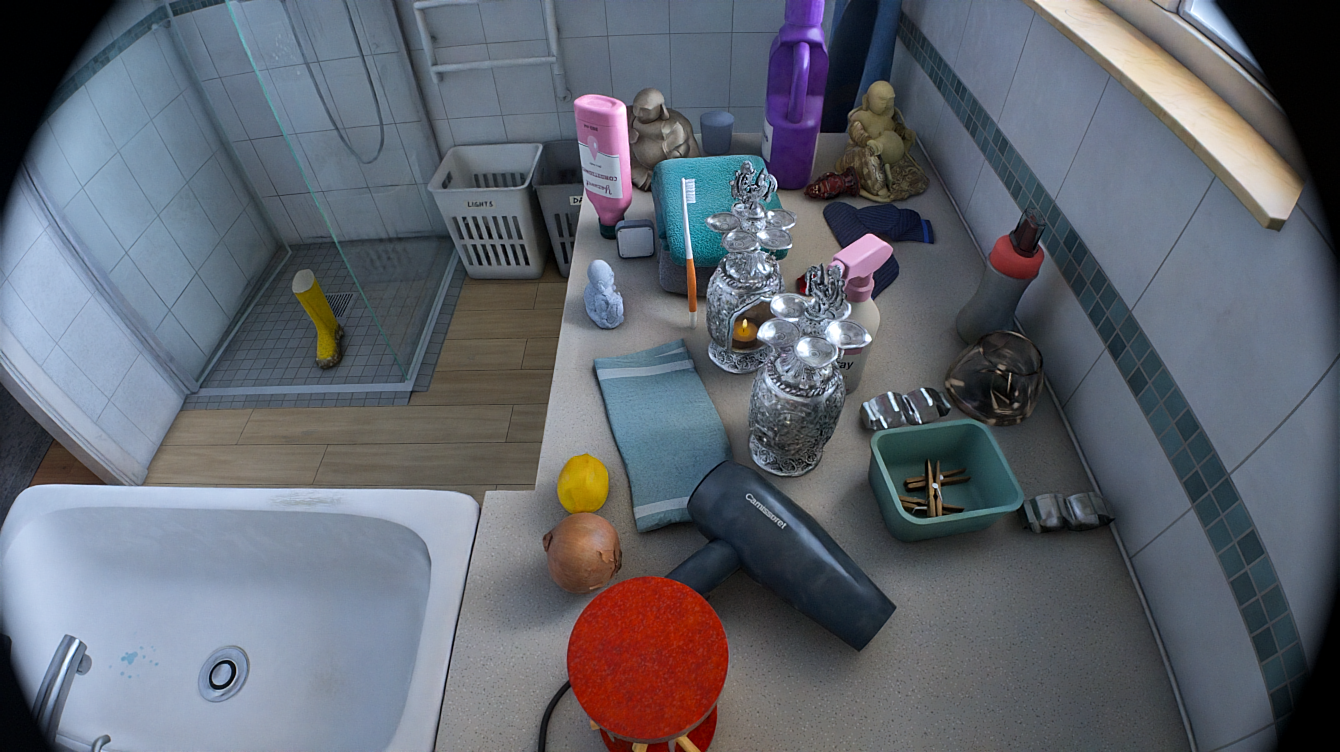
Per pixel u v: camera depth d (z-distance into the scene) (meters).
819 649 0.539
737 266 0.653
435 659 0.543
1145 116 0.522
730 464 0.570
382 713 0.635
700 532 0.573
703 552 0.546
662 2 1.770
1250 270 0.417
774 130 0.925
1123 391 0.586
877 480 0.610
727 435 0.690
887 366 0.748
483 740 0.499
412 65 1.903
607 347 0.784
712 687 0.349
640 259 0.895
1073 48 0.621
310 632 0.698
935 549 0.595
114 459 1.638
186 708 0.638
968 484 0.634
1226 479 0.451
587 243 0.924
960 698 0.506
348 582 0.726
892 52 1.074
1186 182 0.479
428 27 1.814
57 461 1.808
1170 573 0.515
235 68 1.872
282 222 2.390
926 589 0.570
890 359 0.756
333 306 2.214
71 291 1.478
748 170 0.570
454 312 2.172
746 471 0.562
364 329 2.128
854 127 0.957
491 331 2.103
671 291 0.832
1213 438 0.466
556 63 1.852
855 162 0.976
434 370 1.995
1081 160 0.632
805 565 0.512
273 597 0.722
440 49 1.872
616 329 0.804
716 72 1.944
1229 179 0.411
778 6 1.772
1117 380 0.595
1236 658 0.426
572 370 0.760
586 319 0.818
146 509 0.657
